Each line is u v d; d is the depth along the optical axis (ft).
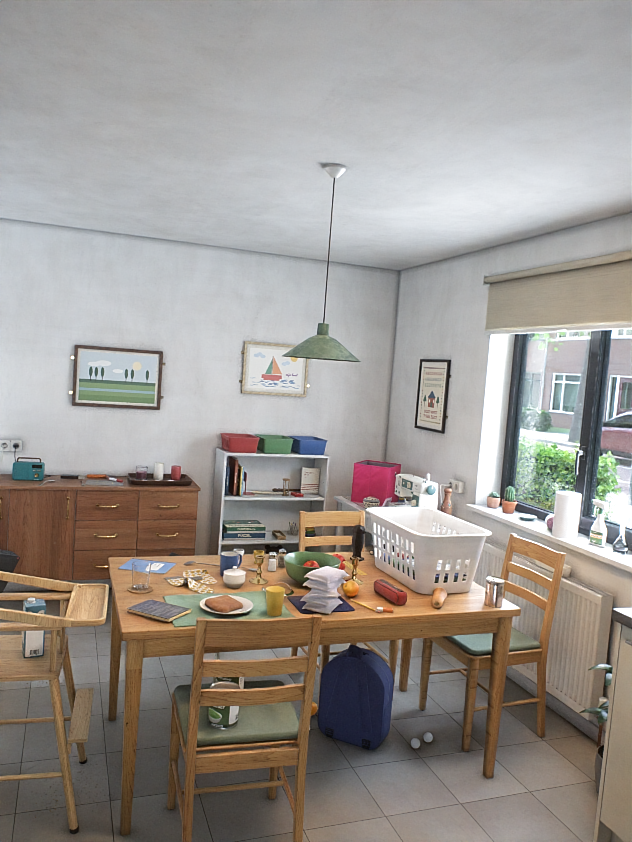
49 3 5.498
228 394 16.736
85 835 7.763
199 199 11.751
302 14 5.393
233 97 7.171
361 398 17.938
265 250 16.364
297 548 17.648
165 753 9.521
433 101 6.895
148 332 15.960
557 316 11.952
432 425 15.945
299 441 16.475
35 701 10.671
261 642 6.858
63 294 15.263
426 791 9.082
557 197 10.009
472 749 10.213
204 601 8.463
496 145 8.028
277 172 9.798
